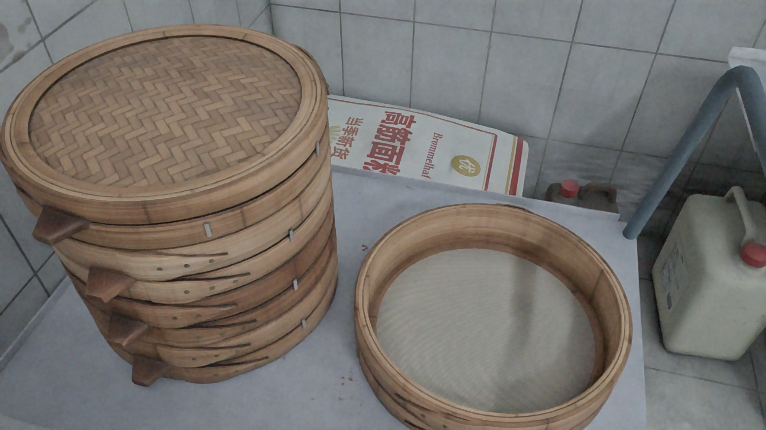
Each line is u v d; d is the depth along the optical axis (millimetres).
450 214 899
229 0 1404
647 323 1614
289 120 662
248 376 800
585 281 861
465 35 1544
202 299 671
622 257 955
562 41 1490
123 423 752
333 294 876
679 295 1480
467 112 1703
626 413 766
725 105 1495
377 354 719
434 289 882
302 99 687
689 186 1684
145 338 720
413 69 1652
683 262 1483
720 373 1506
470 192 1050
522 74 1579
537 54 1530
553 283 891
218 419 757
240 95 674
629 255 958
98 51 759
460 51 1579
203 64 715
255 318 727
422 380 776
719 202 1486
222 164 606
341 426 751
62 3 900
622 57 1479
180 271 625
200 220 592
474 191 1046
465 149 1544
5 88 827
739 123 1518
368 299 832
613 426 753
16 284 913
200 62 718
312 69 730
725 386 1481
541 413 666
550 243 891
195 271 637
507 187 1508
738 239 1397
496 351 807
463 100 1679
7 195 865
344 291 903
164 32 793
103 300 617
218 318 699
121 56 745
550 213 1025
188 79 686
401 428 750
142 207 563
